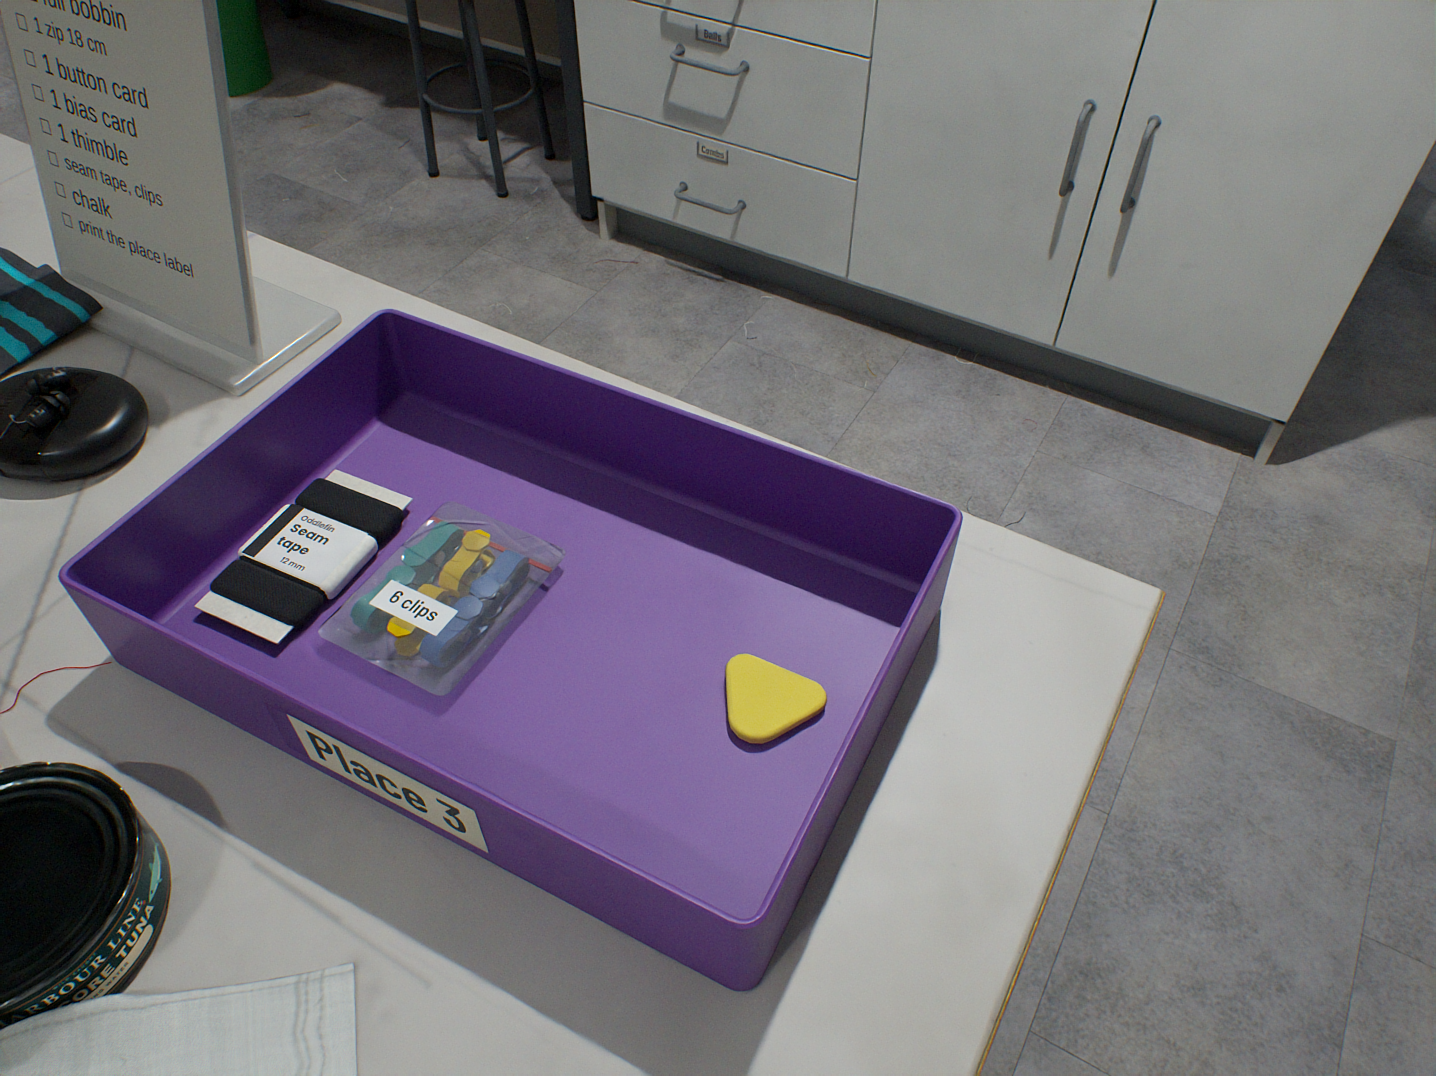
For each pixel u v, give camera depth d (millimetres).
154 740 408
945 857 377
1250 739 1445
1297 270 1551
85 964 325
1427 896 1297
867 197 1844
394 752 343
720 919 306
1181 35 1431
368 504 475
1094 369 1902
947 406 1908
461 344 494
